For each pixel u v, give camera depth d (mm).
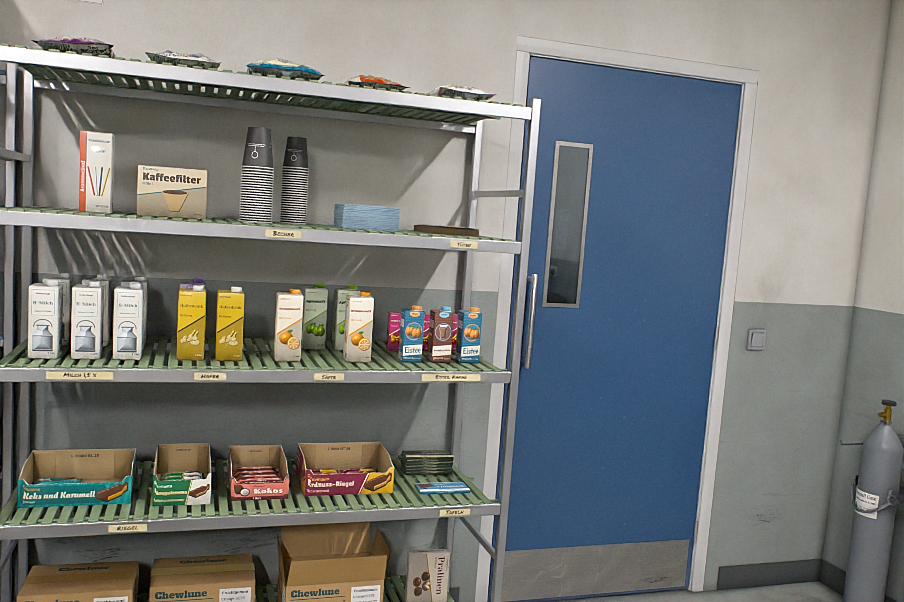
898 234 3158
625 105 2951
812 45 3142
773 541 3387
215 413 2628
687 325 3147
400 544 2880
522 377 2961
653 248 3060
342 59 2610
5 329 2366
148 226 2009
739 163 3112
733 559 3335
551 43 2819
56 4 2346
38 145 2377
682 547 3269
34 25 2336
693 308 3146
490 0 2734
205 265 2561
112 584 2309
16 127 2327
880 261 3236
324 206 2651
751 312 3211
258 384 2658
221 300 2174
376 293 2740
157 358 2166
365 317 2298
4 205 2325
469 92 2331
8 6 2311
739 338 3209
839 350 3367
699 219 3105
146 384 2552
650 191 3026
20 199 2381
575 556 3122
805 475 3395
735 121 3099
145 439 2572
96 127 2418
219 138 2527
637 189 3008
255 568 2732
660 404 3155
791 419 3336
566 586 3127
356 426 2777
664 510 3222
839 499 3397
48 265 2425
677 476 3220
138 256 2498
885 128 3234
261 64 2140
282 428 2700
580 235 2956
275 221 2548
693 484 3248
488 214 2826
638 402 3123
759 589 3360
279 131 2579
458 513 2355
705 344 3183
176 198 2137
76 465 2326
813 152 3206
